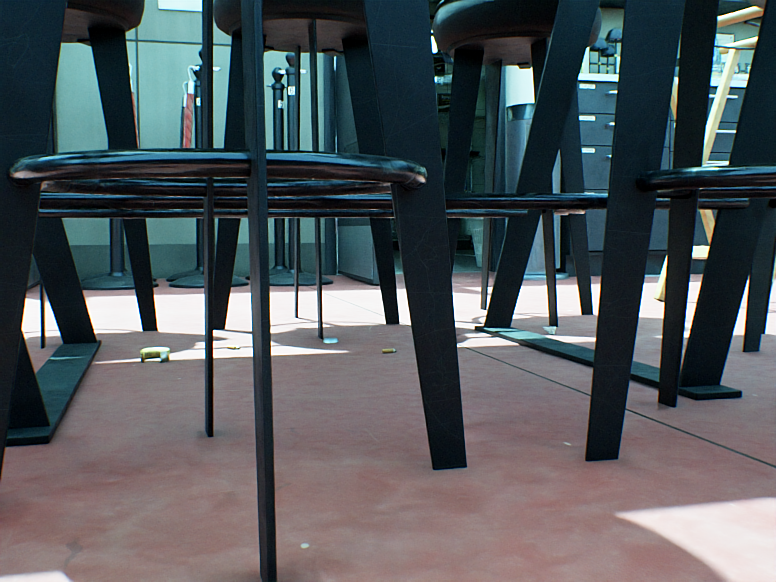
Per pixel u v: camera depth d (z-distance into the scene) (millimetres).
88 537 607
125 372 1311
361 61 1914
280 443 870
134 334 1790
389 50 740
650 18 790
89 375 1286
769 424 942
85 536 609
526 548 581
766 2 1125
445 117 8458
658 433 904
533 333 1691
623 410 803
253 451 840
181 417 994
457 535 607
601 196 1065
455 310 2277
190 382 1222
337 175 571
